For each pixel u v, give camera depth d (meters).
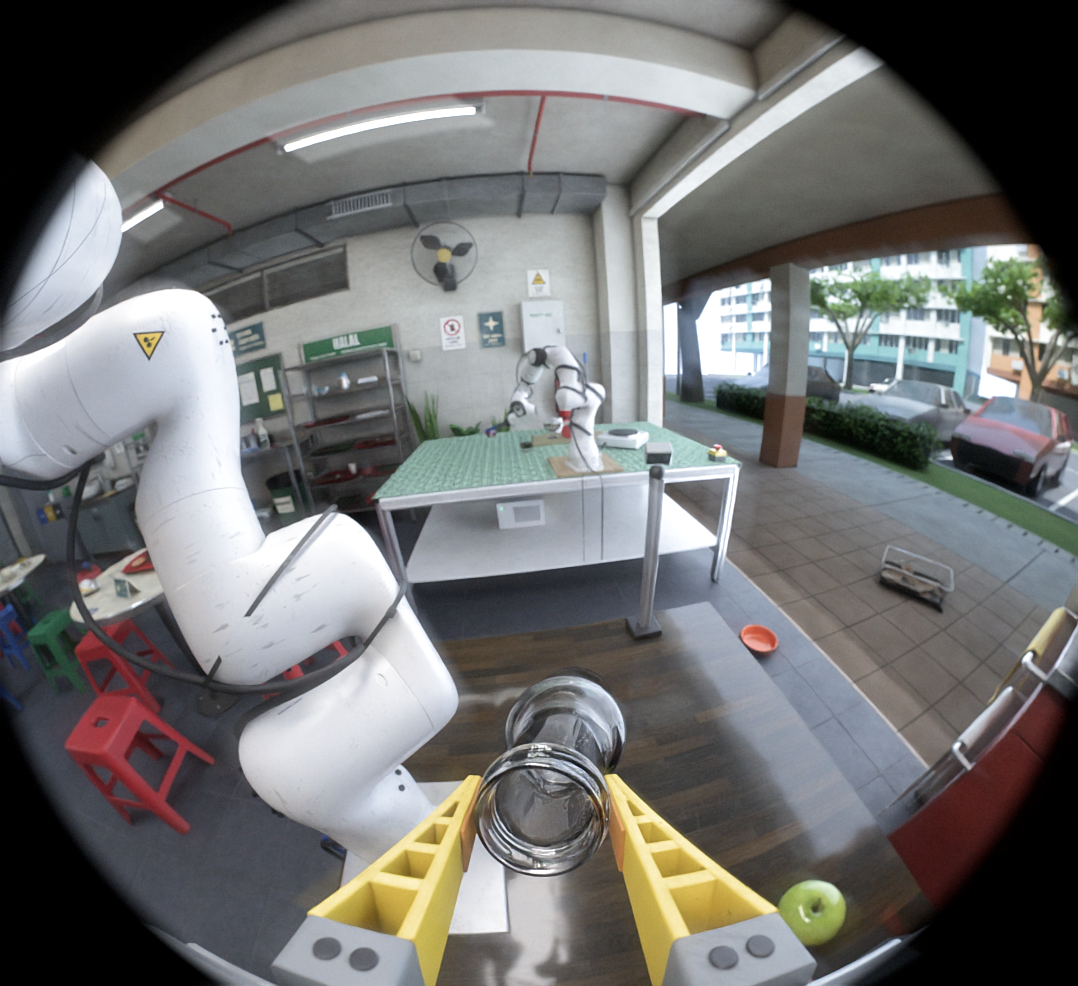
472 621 1.816
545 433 2.574
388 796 0.219
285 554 0.198
